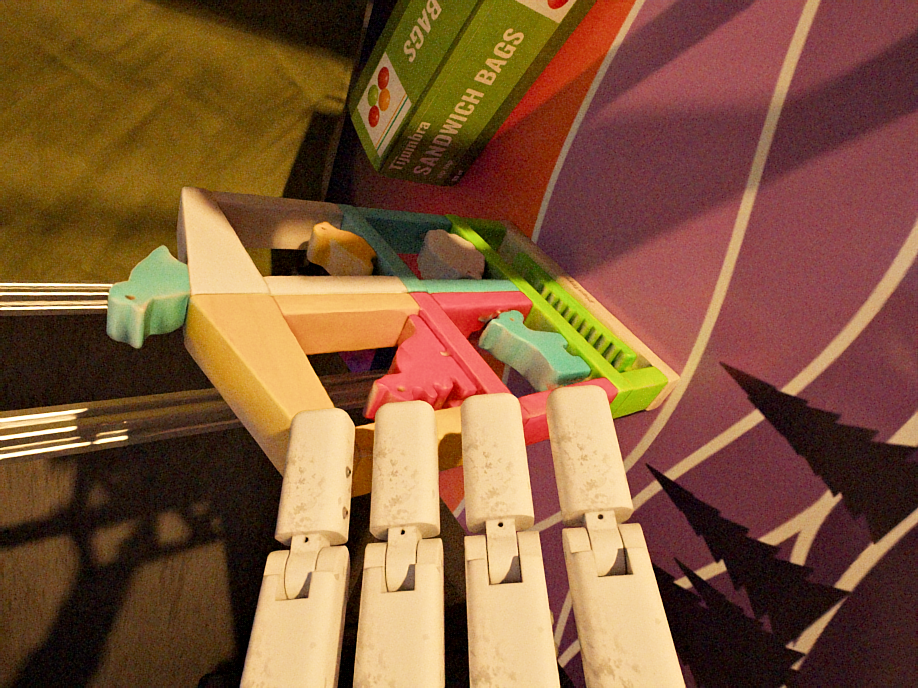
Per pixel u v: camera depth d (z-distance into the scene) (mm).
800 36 209
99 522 1228
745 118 226
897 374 194
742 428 235
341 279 202
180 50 374
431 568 102
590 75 280
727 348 238
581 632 95
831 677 217
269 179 471
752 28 222
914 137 186
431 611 97
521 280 266
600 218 282
